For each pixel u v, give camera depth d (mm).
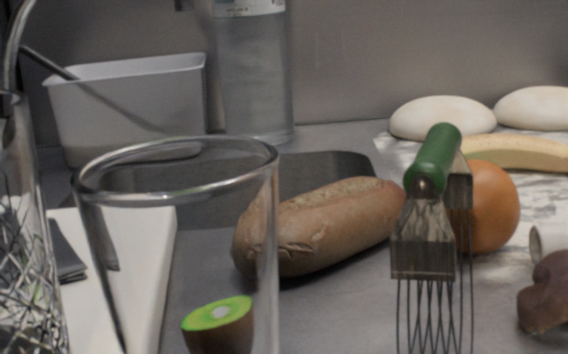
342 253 546
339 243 541
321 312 490
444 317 468
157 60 970
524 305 439
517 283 503
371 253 575
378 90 991
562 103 871
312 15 961
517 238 575
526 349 422
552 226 512
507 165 726
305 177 879
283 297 516
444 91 991
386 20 962
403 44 972
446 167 349
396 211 580
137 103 855
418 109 886
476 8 957
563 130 867
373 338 452
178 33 968
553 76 984
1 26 947
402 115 895
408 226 337
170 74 845
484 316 464
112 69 969
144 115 860
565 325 443
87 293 478
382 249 581
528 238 573
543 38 968
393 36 969
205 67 982
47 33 967
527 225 598
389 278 530
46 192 807
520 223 604
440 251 333
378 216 566
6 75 825
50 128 1007
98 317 444
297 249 521
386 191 581
